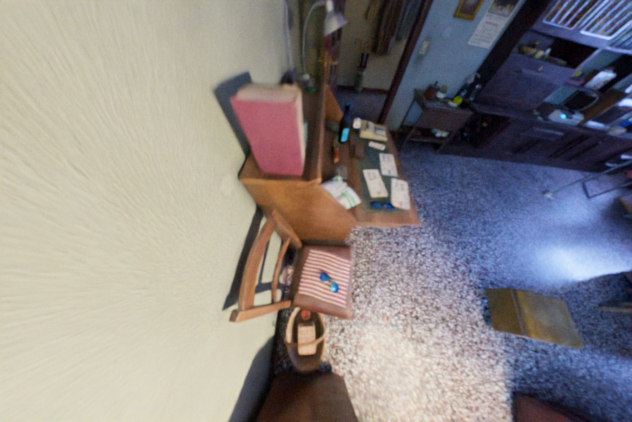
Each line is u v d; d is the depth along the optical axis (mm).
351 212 731
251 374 604
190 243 289
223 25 329
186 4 232
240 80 425
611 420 812
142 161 197
